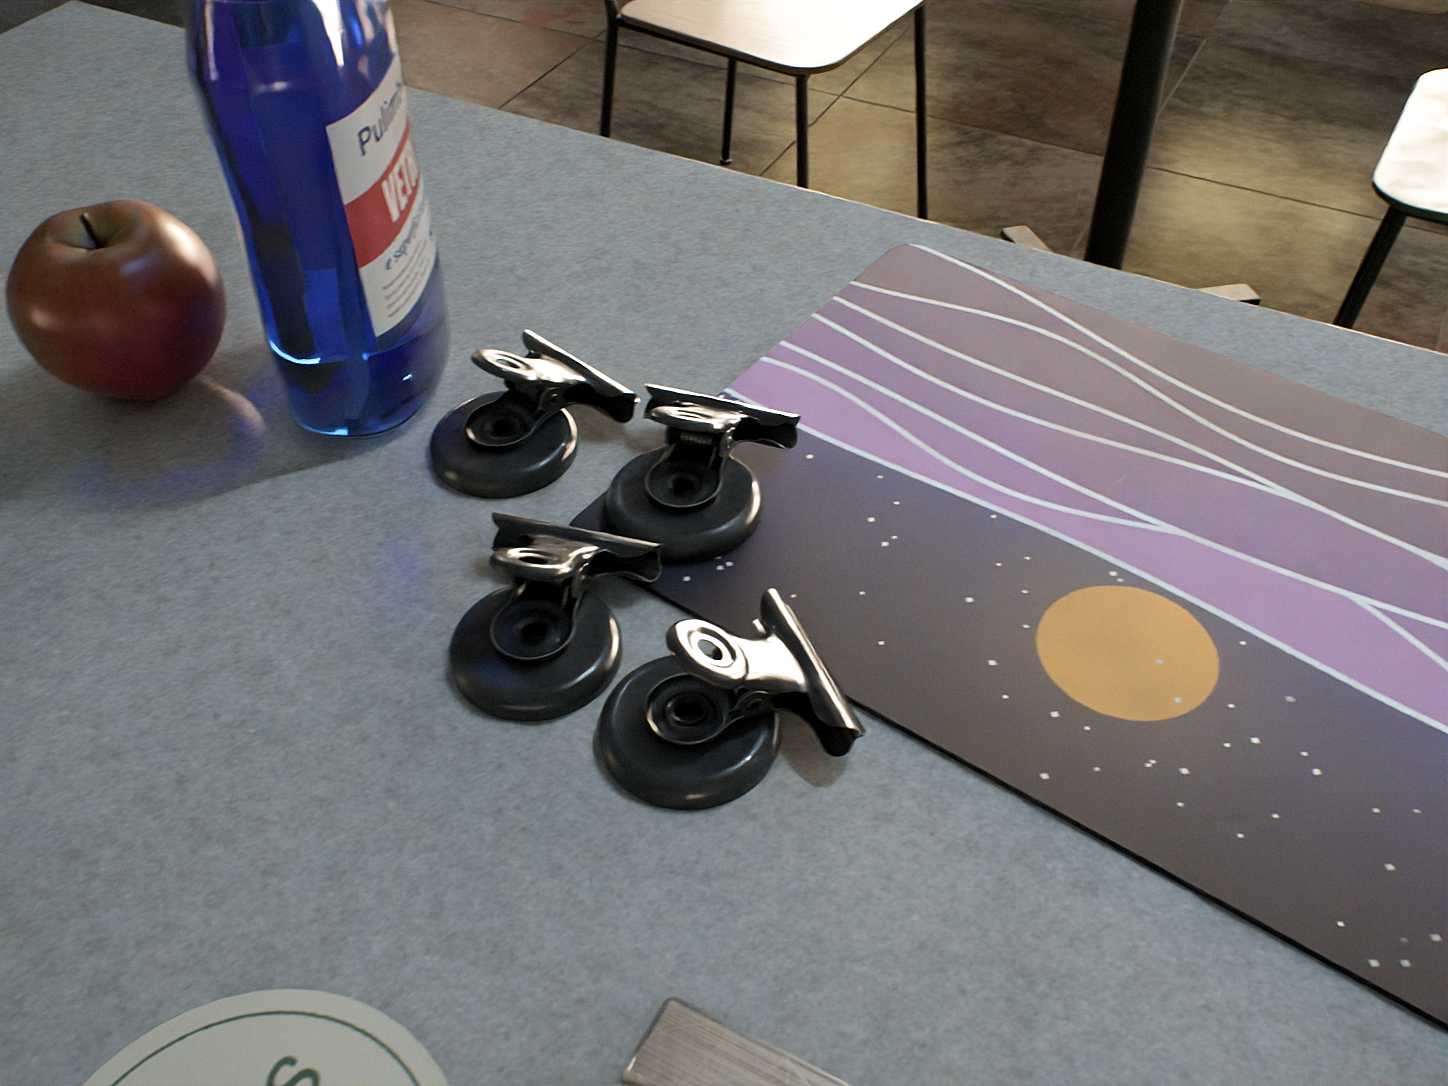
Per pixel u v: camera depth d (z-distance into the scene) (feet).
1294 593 1.318
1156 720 1.209
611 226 1.833
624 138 8.737
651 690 1.204
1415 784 1.156
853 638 1.285
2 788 1.185
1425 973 1.033
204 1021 1.003
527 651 1.249
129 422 1.547
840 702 1.169
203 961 1.064
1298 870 1.098
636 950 1.065
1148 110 6.123
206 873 1.121
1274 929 1.061
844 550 1.370
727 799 1.158
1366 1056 0.995
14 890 1.112
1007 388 1.554
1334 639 1.275
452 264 1.772
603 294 1.717
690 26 6.492
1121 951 1.058
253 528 1.418
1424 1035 1.006
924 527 1.392
